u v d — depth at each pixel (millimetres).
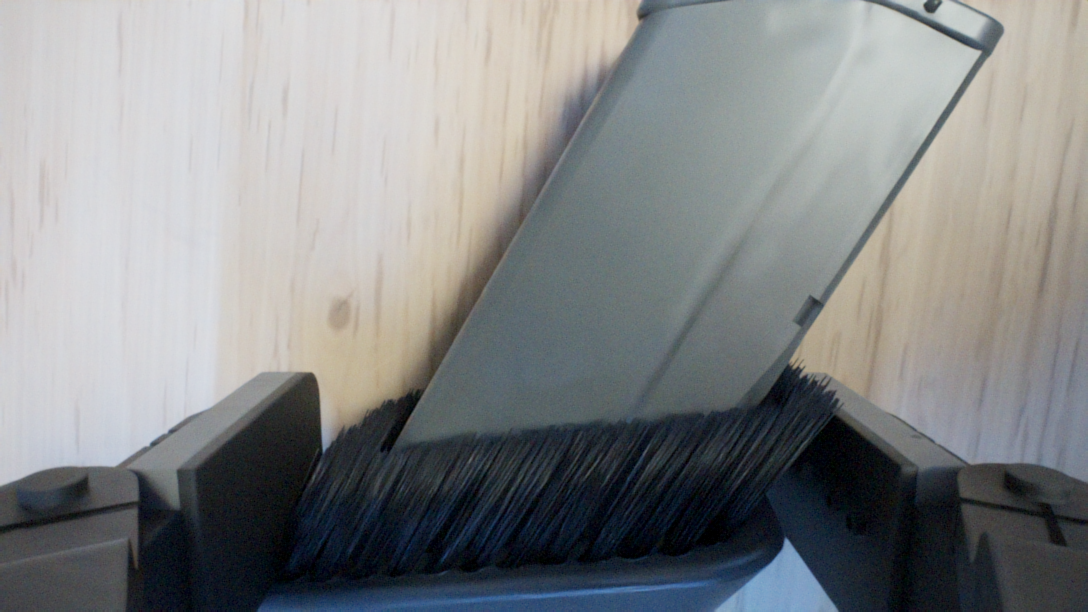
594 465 74
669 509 75
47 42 118
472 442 79
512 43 109
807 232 78
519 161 111
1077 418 105
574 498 75
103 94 117
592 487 75
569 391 83
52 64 118
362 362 117
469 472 78
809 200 78
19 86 119
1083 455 106
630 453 83
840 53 76
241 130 115
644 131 79
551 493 76
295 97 114
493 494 77
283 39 113
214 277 118
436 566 79
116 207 119
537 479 79
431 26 110
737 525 77
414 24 110
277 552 83
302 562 81
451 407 85
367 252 115
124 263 120
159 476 62
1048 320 104
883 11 75
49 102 119
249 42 114
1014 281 104
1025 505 55
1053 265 103
